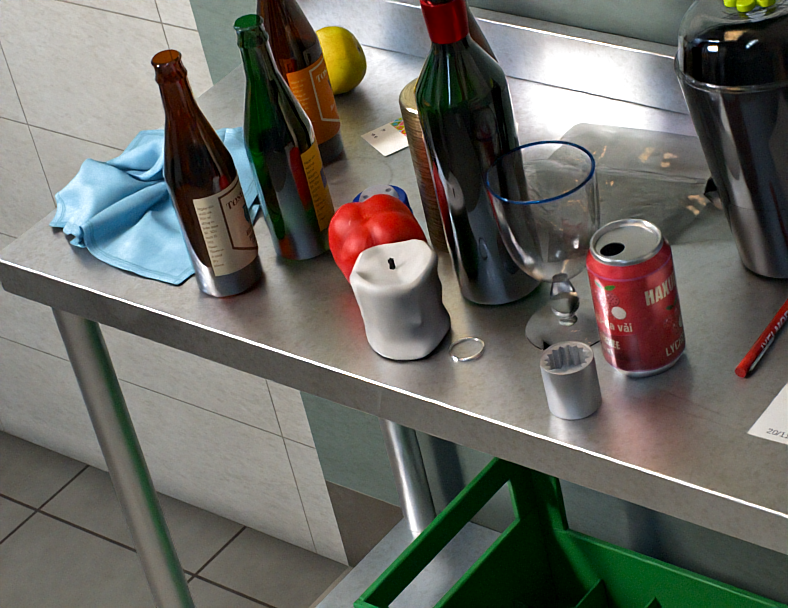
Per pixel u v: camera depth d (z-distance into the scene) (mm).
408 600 2600
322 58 2096
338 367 1880
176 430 3043
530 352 1846
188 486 3110
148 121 2671
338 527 2930
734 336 1811
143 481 2274
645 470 1704
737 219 1836
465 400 1812
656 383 1783
